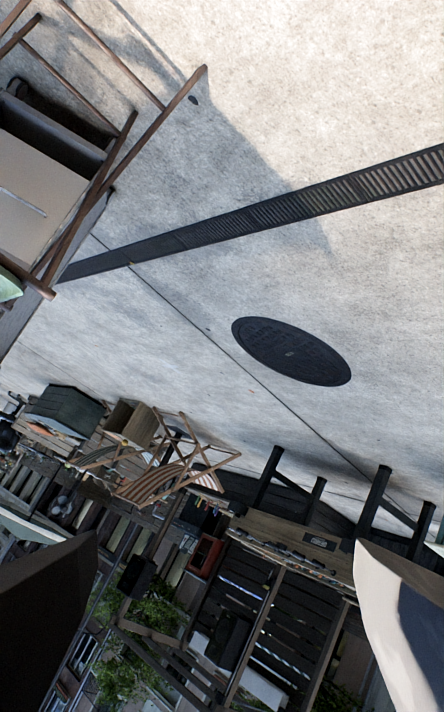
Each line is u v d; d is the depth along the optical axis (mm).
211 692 6426
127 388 5712
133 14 1459
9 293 1295
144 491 5488
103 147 2063
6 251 1748
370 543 125
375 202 1673
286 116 1532
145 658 6622
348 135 1493
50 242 1786
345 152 1551
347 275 2085
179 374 4350
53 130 1899
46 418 7113
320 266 2113
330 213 1812
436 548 3244
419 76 1252
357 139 1491
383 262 1915
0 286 1321
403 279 1950
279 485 6715
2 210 1771
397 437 3388
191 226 2273
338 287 2187
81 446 7345
